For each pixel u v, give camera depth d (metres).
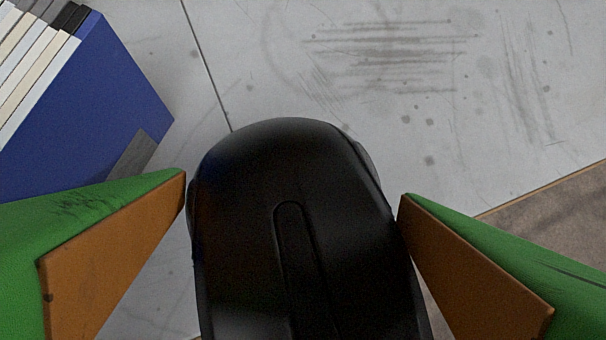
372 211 0.100
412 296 0.096
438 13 0.224
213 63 0.205
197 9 0.210
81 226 0.061
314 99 0.207
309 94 0.207
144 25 0.206
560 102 0.221
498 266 0.065
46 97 0.102
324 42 0.214
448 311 0.079
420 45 0.219
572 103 0.221
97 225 0.063
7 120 0.098
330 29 0.215
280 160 0.104
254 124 0.122
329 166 0.104
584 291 0.055
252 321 0.093
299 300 0.092
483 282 0.067
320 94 0.208
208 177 0.109
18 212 0.061
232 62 0.206
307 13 0.216
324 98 0.207
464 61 0.220
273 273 0.093
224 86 0.203
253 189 0.101
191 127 0.198
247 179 0.102
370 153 0.204
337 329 0.095
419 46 0.219
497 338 0.061
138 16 0.206
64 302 0.054
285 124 0.116
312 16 0.216
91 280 0.061
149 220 0.087
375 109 0.209
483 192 0.206
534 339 0.053
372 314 0.094
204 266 0.097
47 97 0.102
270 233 0.096
